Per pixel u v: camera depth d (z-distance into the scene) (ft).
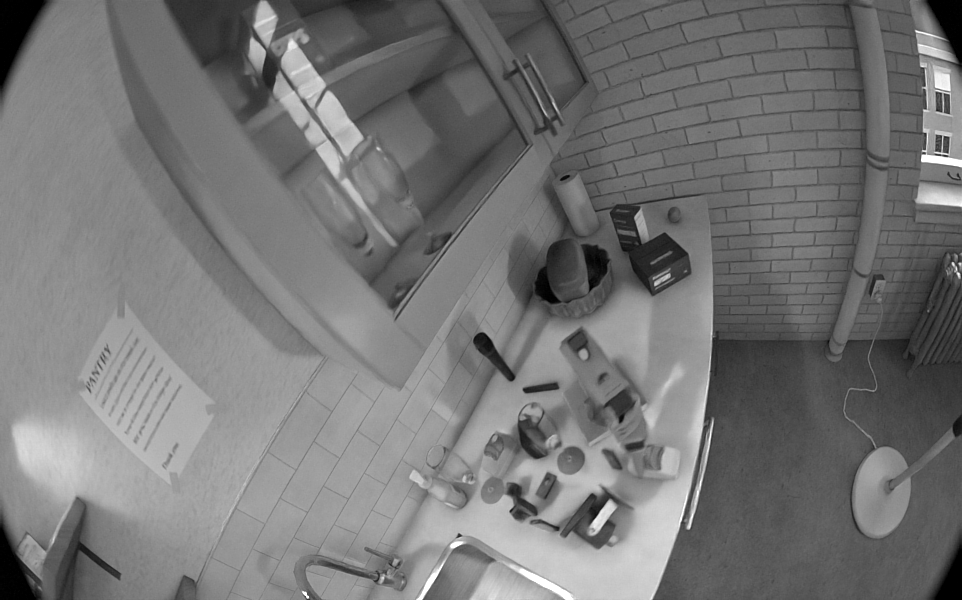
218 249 1.356
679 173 3.087
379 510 2.072
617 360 2.333
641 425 1.473
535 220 3.651
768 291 3.292
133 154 0.809
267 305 1.609
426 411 2.466
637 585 1.150
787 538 1.856
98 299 0.716
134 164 0.831
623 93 2.765
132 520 0.663
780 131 1.899
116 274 0.821
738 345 4.188
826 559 1.190
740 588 1.876
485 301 2.997
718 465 3.264
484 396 2.912
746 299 3.648
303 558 1.278
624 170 3.502
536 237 3.657
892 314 1.633
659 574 1.125
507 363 3.048
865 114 0.910
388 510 2.132
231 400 1.397
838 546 1.149
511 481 2.126
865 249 1.553
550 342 2.909
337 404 1.909
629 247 3.026
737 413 3.537
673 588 2.476
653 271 2.407
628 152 3.288
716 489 3.059
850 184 1.530
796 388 2.998
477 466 2.387
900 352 1.518
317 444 1.774
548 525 1.550
